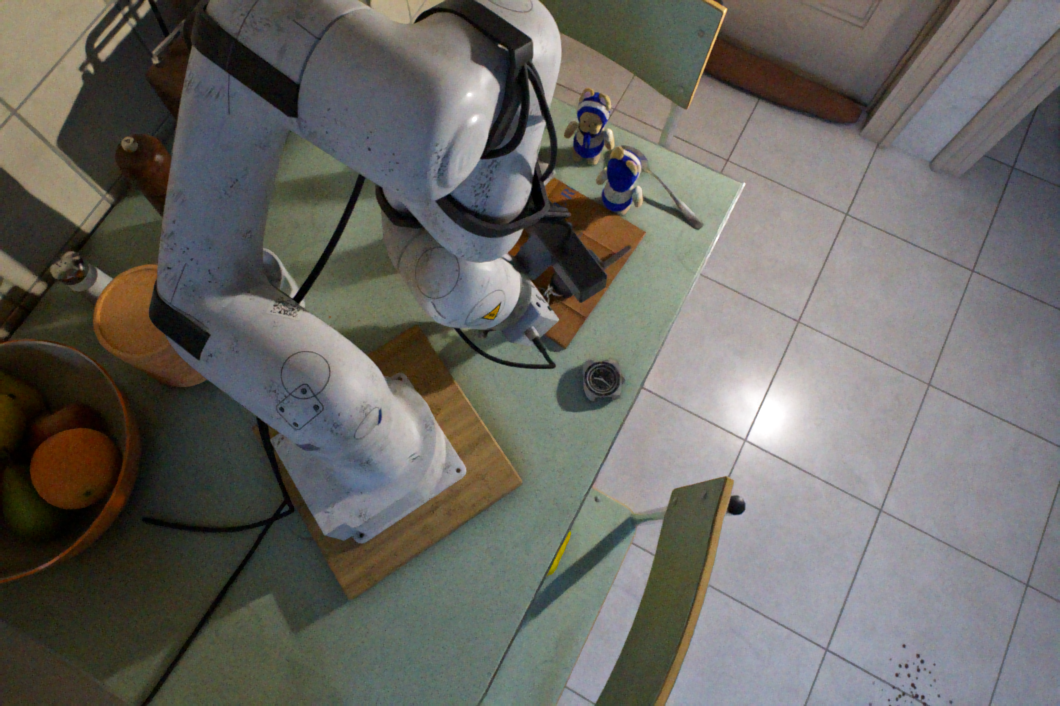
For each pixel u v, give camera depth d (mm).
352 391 465
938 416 1512
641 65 973
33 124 705
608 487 1477
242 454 748
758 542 1440
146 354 676
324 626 696
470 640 690
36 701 772
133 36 762
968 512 1451
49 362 731
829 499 1463
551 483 735
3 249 739
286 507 731
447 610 699
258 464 745
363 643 691
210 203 440
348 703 675
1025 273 1607
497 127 414
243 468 744
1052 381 1531
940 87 1516
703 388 1538
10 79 664
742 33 1740
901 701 1349
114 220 833
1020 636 1380
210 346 471
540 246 660
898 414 1514
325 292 802
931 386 1533
